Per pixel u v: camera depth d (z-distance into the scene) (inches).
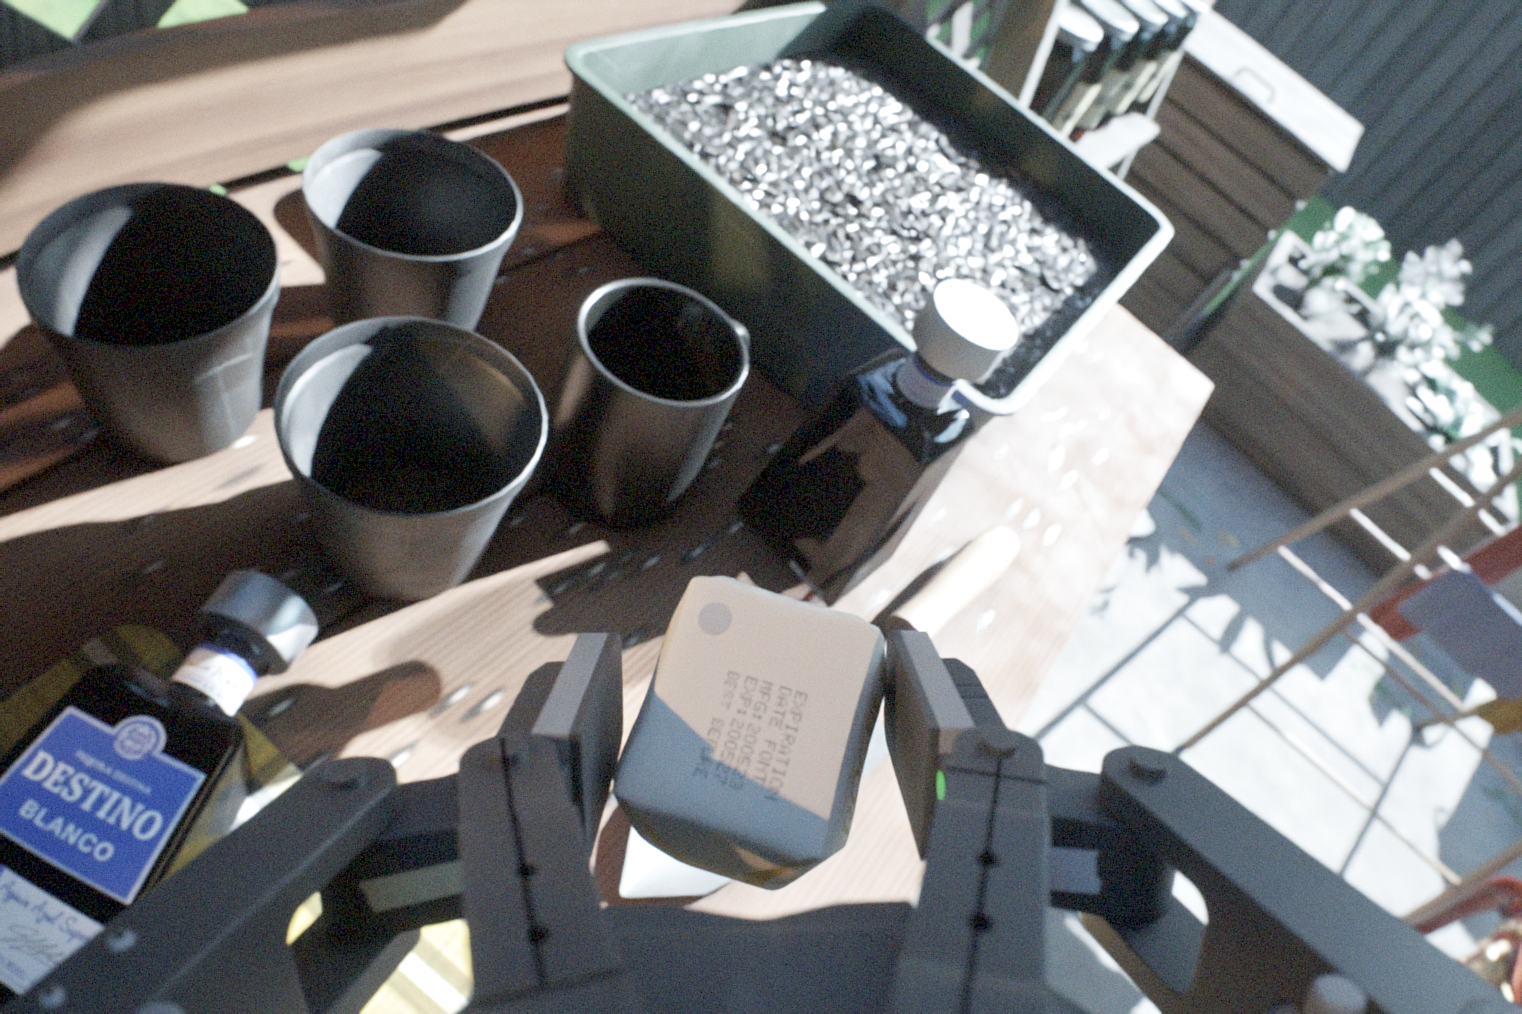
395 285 14.98
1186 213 90.24
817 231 21.91
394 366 14.04
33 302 11.39
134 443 13.31
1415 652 89.31
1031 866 3.16
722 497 18.61
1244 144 82.95
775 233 18.50
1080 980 51.62
